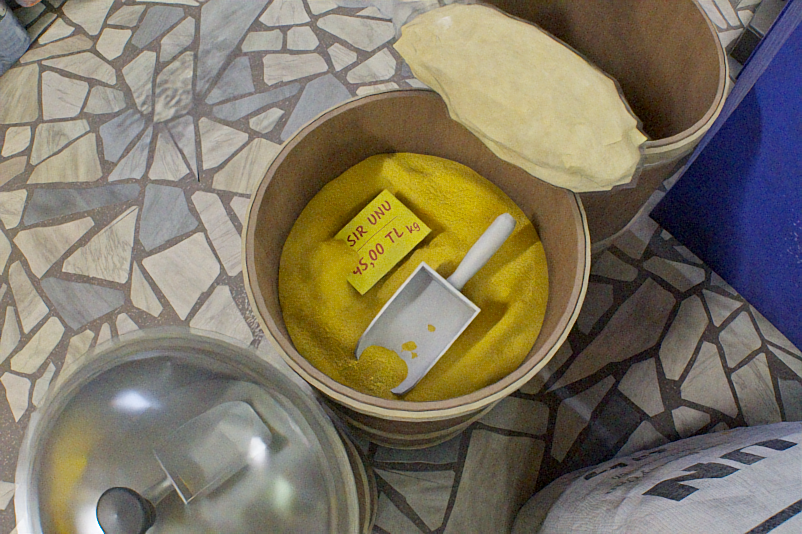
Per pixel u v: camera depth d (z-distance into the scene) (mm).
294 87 1229
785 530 395
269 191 555
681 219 1072
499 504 987
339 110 570
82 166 1179
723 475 515
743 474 503
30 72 1260
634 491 596
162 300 1095
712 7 1320
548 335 527
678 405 1035
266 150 1185
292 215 643
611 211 705
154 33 1281
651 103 801
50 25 1305
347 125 594
